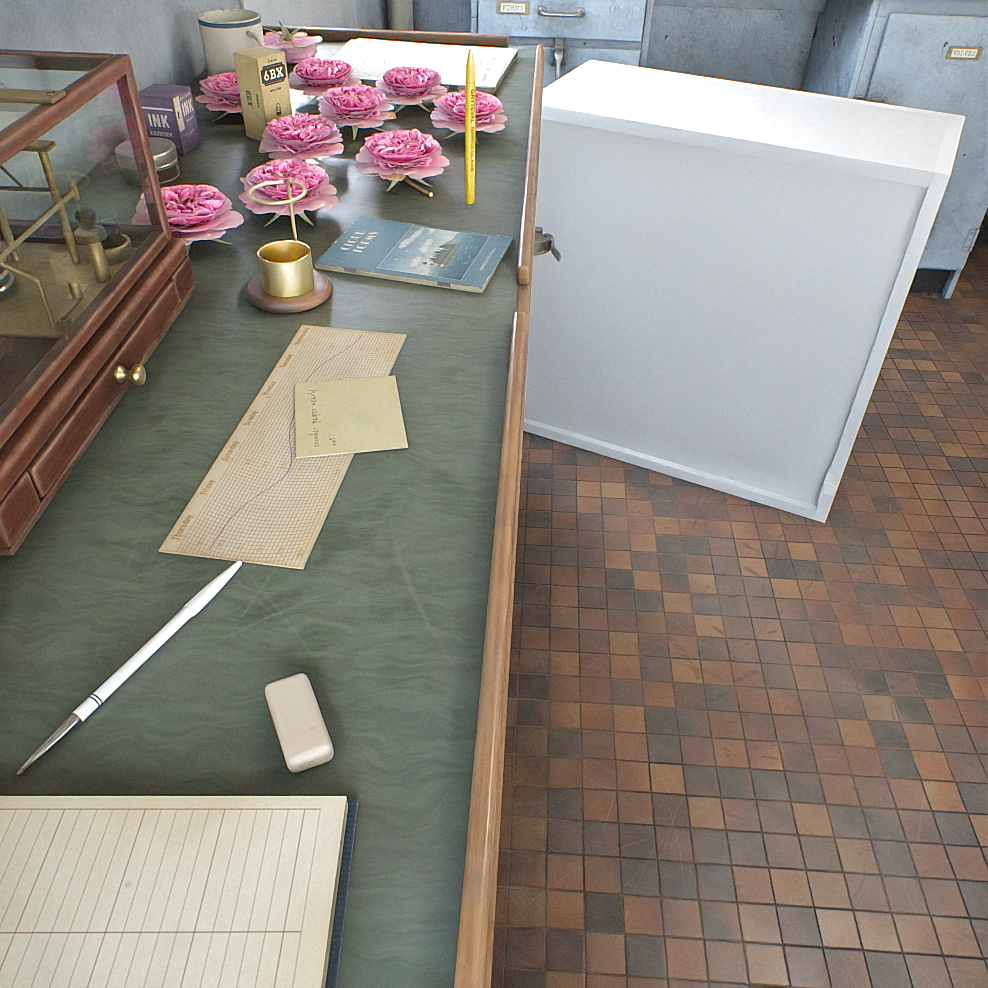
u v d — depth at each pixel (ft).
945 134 5.104
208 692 1.438
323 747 1.321
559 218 5.824
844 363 5.524
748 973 3.897
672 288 5.753
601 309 6.085
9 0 2.656
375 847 1.241
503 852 4.301
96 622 1.547
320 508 1.786
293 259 2.480
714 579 5.766
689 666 5.209
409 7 8.617
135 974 1.067
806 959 3.948
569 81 5.762
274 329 2.339
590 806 4.500
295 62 4.276
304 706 1.374
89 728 1.381
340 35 4.634
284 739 1.330
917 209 4.821
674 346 5.997
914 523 6.237
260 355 2.238
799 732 4.872
